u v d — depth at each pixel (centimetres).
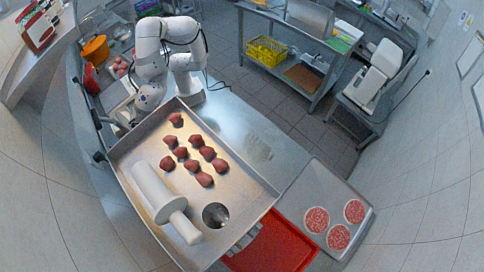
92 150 57.5
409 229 38.0
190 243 26.4
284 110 198.2
